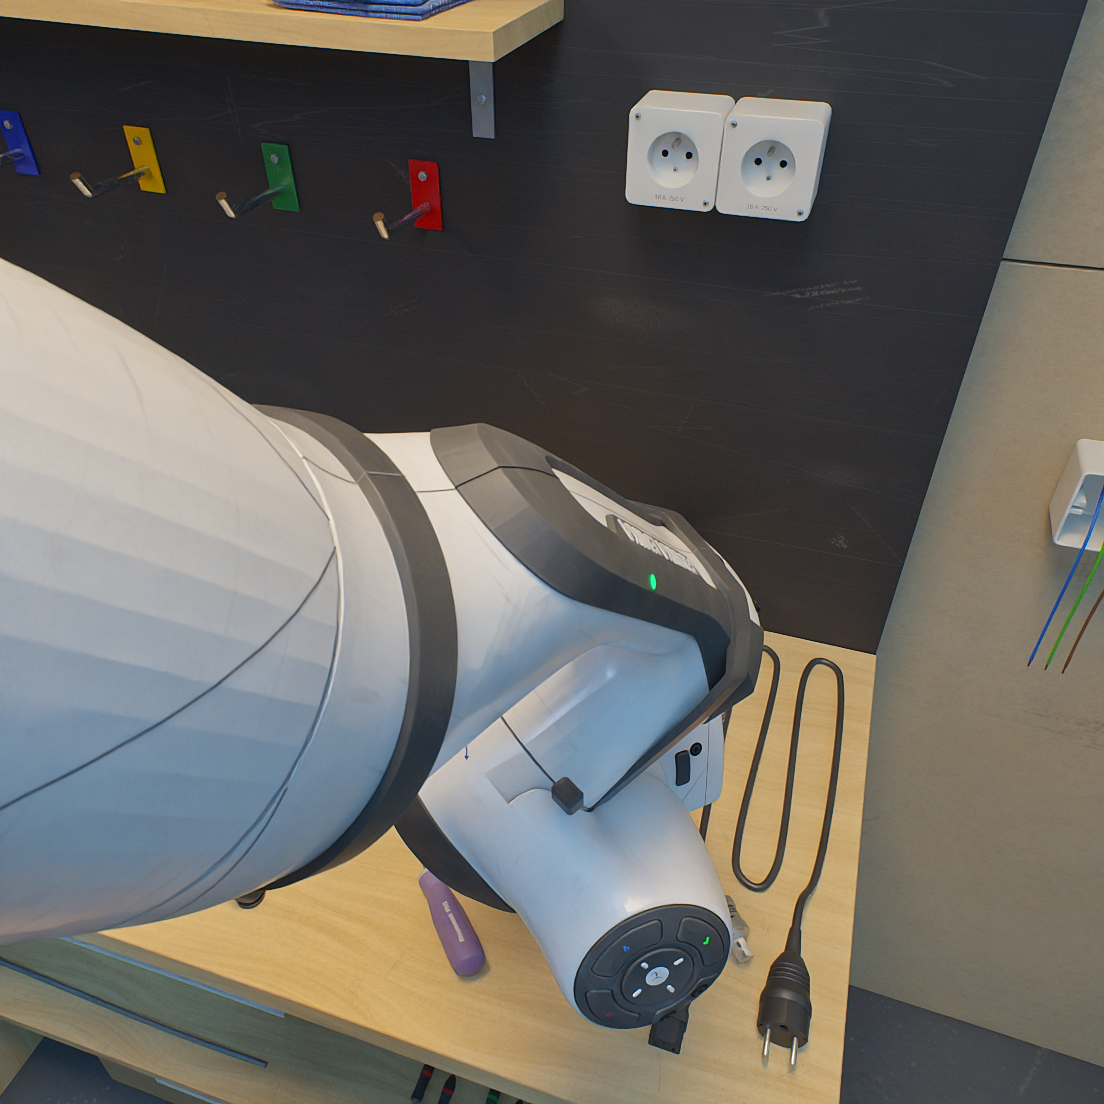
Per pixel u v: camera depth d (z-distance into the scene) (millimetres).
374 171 860
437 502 219
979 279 750
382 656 184
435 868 406
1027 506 938
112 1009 1200
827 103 709
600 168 792
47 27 881
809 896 779
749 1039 703
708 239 799
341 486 192
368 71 807
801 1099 673
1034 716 1093
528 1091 685
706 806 853
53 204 1003
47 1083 1441
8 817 118
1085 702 1058
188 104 881
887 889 1368
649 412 920
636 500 990
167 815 141
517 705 379
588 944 371
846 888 798
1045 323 829
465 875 400
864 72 690
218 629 138
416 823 388
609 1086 678
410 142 832
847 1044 1477
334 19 641
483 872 396
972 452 921
